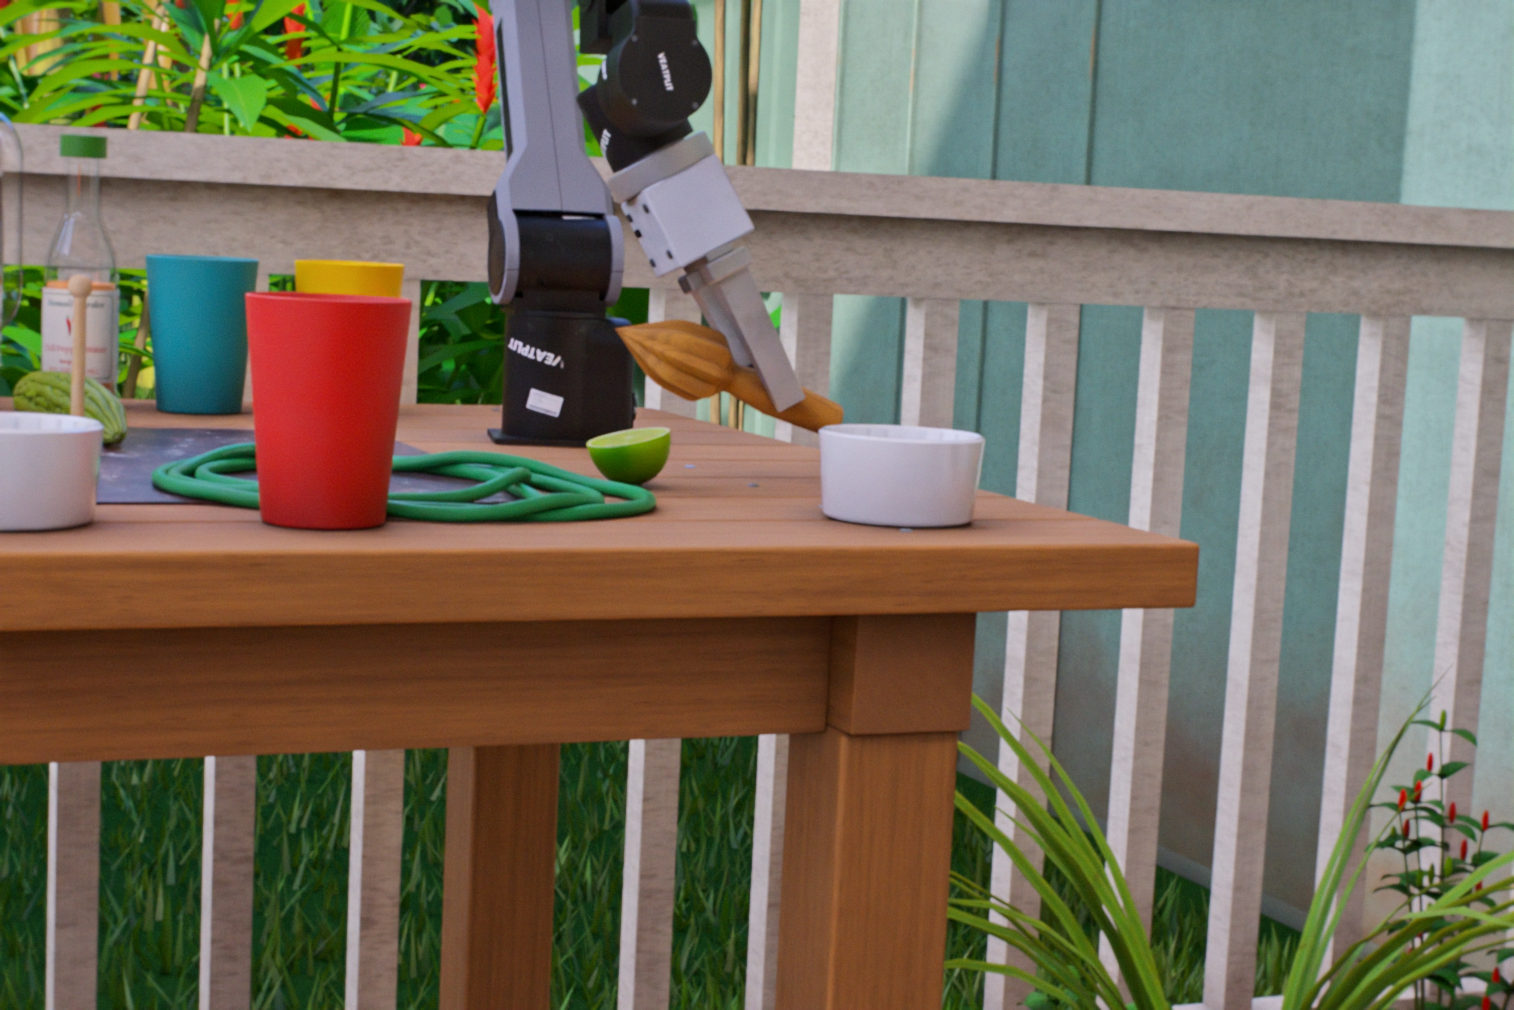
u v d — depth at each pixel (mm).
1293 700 3440
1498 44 3053
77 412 1292
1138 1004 1871
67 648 1170
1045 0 4045
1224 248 2334
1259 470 2394
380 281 1822
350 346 1186
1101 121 3890
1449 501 2518
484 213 2050
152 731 1191
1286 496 2401
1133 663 2370
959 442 1327
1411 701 3209
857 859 1328
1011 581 1284
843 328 4736
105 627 1107
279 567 1133
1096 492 3908
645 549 1203
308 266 1818
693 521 1312
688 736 1302
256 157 1931
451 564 1165
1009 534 1324
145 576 1110
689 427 1883
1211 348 3618
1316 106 3387
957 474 1330
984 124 4207
